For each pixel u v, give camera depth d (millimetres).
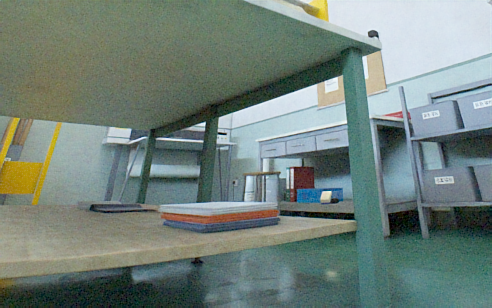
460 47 2663
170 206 957
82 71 1350
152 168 3872
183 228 871
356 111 1081
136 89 1612
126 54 1195
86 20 948
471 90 2477
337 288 1093
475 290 973
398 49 3137
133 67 1323
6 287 1077
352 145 1046
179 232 810
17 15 907
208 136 1840
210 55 1231
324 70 1326
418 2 3139
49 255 513
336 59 1294
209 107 1946
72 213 1397
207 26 1012
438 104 2179
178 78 1471
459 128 2047
